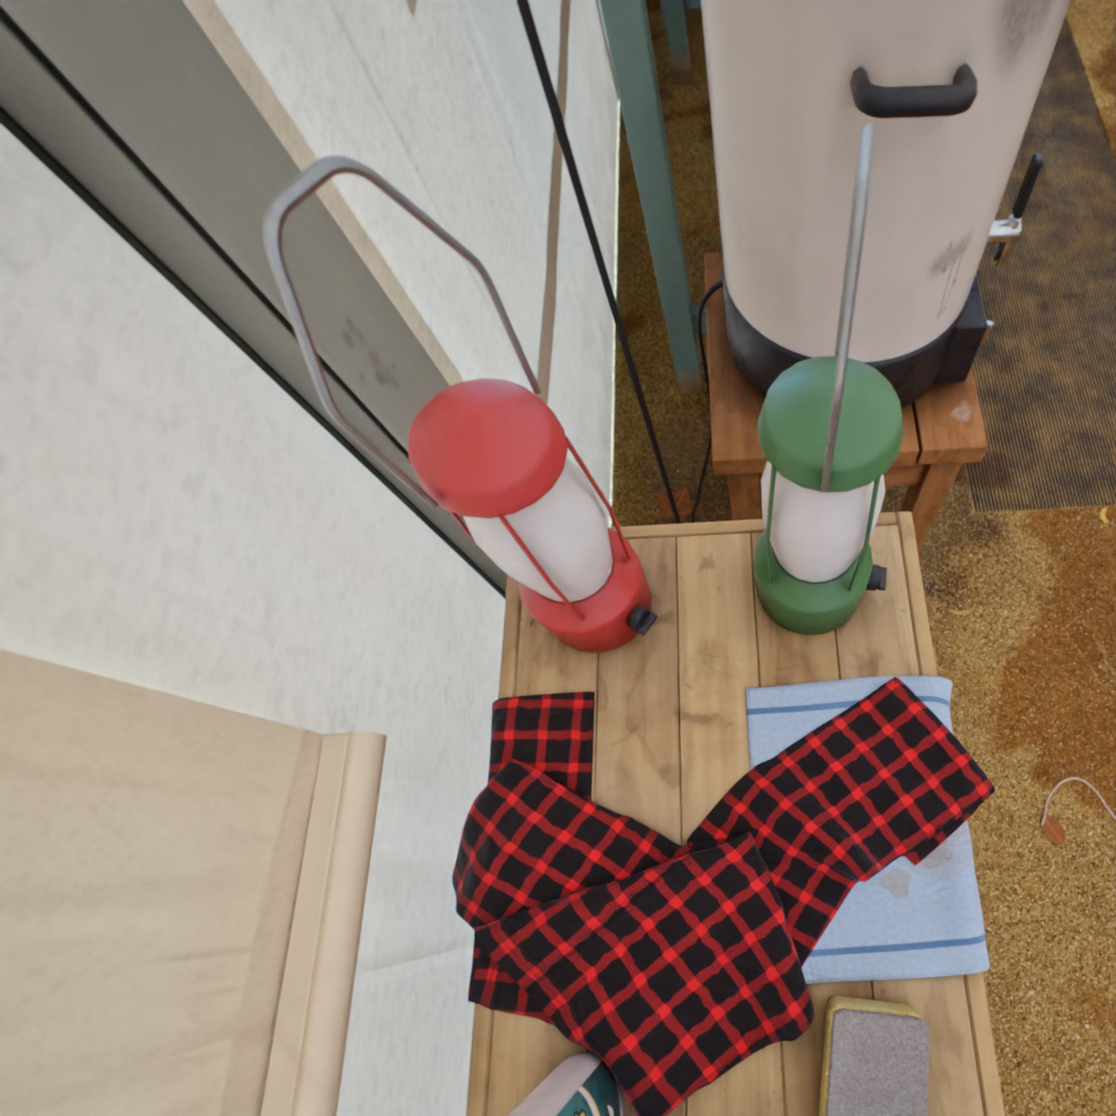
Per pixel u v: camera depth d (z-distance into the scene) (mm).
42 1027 201
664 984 342
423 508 459
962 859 373
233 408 305
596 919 350
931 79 395
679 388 1171
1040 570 1077
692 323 1035
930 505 863
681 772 396
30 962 199
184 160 243
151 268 267
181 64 244
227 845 272
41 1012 201
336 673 367
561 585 331
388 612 422
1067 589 1066
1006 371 1214
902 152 435
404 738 432
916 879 375
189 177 245
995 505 1120
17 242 218
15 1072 193
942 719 401
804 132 434
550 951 347
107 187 238
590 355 1047
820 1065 345
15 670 198
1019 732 986
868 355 613
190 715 257
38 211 225
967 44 382
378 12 465
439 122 553
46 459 223
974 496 1122
